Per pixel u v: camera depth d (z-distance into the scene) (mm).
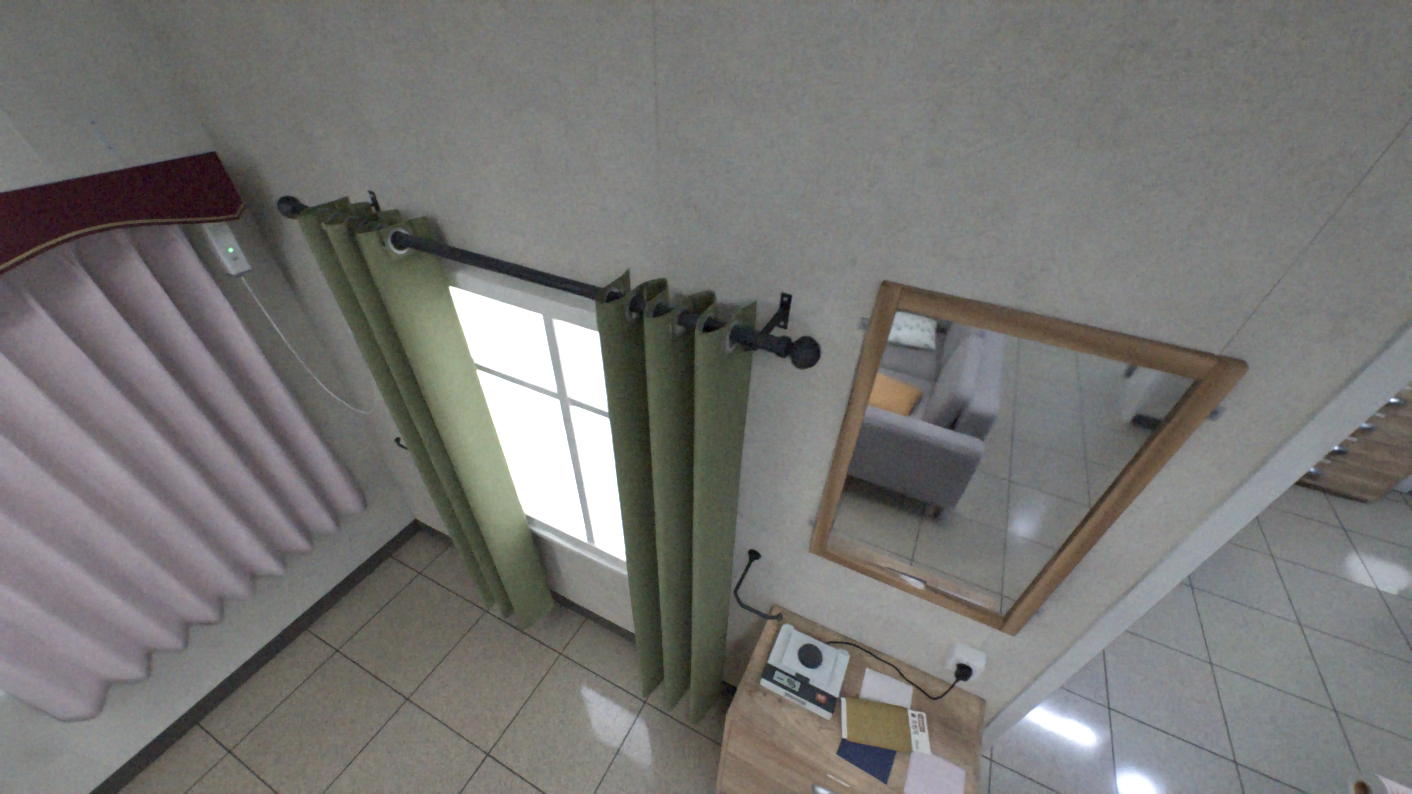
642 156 941
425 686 2166
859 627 1485
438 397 1389
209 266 1628
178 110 1458
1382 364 642
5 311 1211
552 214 1114
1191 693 2237
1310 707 2207
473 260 1057
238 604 2037
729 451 1089
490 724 2065
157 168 1275
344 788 1890
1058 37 613
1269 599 2598
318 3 1070
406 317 1229
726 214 933
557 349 1299
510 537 1860
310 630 2334
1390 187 564
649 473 1263
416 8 974
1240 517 824
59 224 1164
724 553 1342
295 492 1931
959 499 1051
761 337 851
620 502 1231
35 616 1379
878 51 697
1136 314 739
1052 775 1988
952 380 909
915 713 1362
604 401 1374
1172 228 666
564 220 1109
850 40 704
